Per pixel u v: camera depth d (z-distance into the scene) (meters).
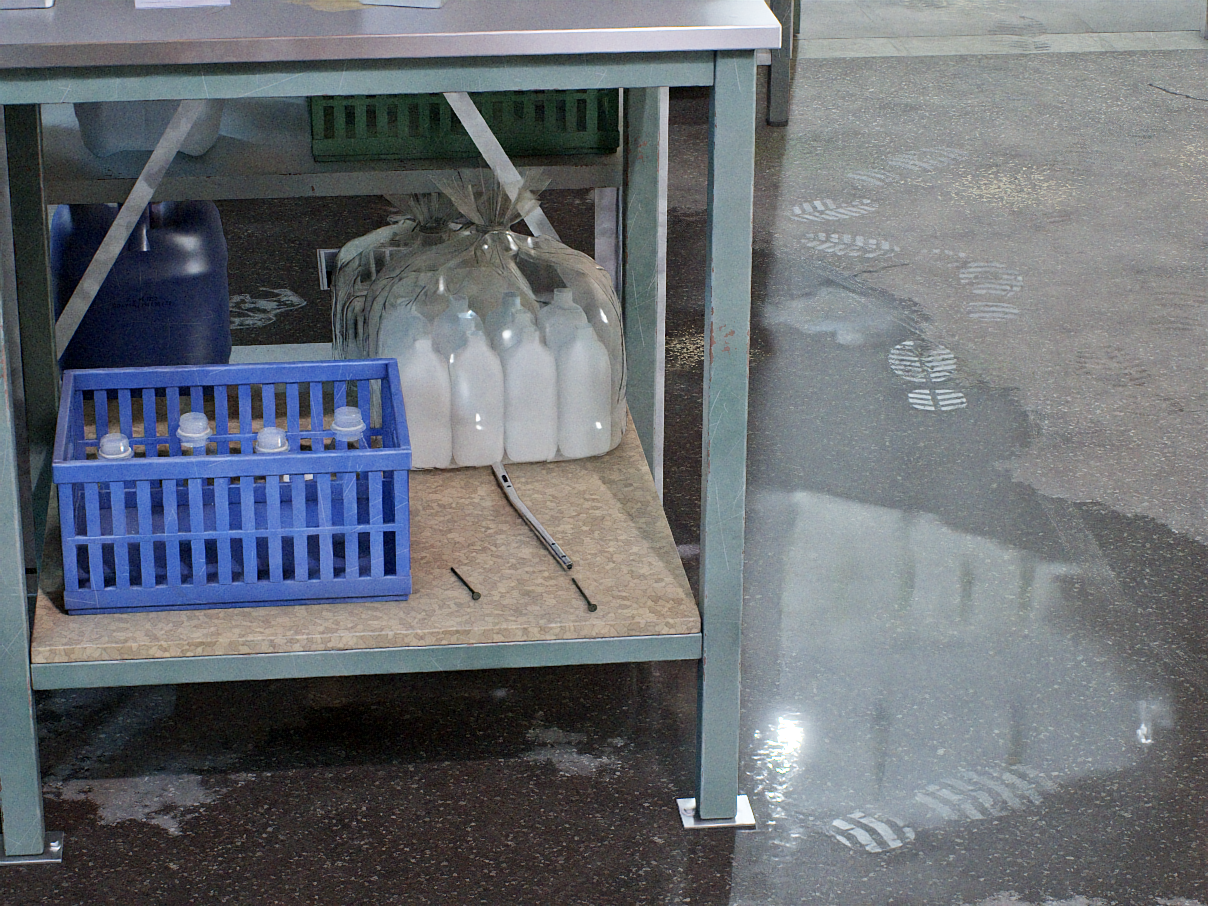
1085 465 4.066
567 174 3.627
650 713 3.387
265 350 4.113
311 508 3.299
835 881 3.049
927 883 3.046
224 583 3.063
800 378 4.362
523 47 2.796
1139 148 5.449
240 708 3.392
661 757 3.291
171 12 2.847
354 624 3.048
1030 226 5.024
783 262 4.842
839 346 4.486
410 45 2.783
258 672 3.032
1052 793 3.221
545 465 3.437
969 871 3.069
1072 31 6.227
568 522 3.288
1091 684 3.461
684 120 5.594
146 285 3.783
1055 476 4.030
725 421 2.982
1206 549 3.813
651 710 3.394
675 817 3.168
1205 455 4.102
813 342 4.501
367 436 3.300
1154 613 3.637
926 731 3.351
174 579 3.055
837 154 5.399
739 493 3.014
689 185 5.221
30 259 3.507
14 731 3.019
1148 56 6.047
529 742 3.321
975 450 4.113
